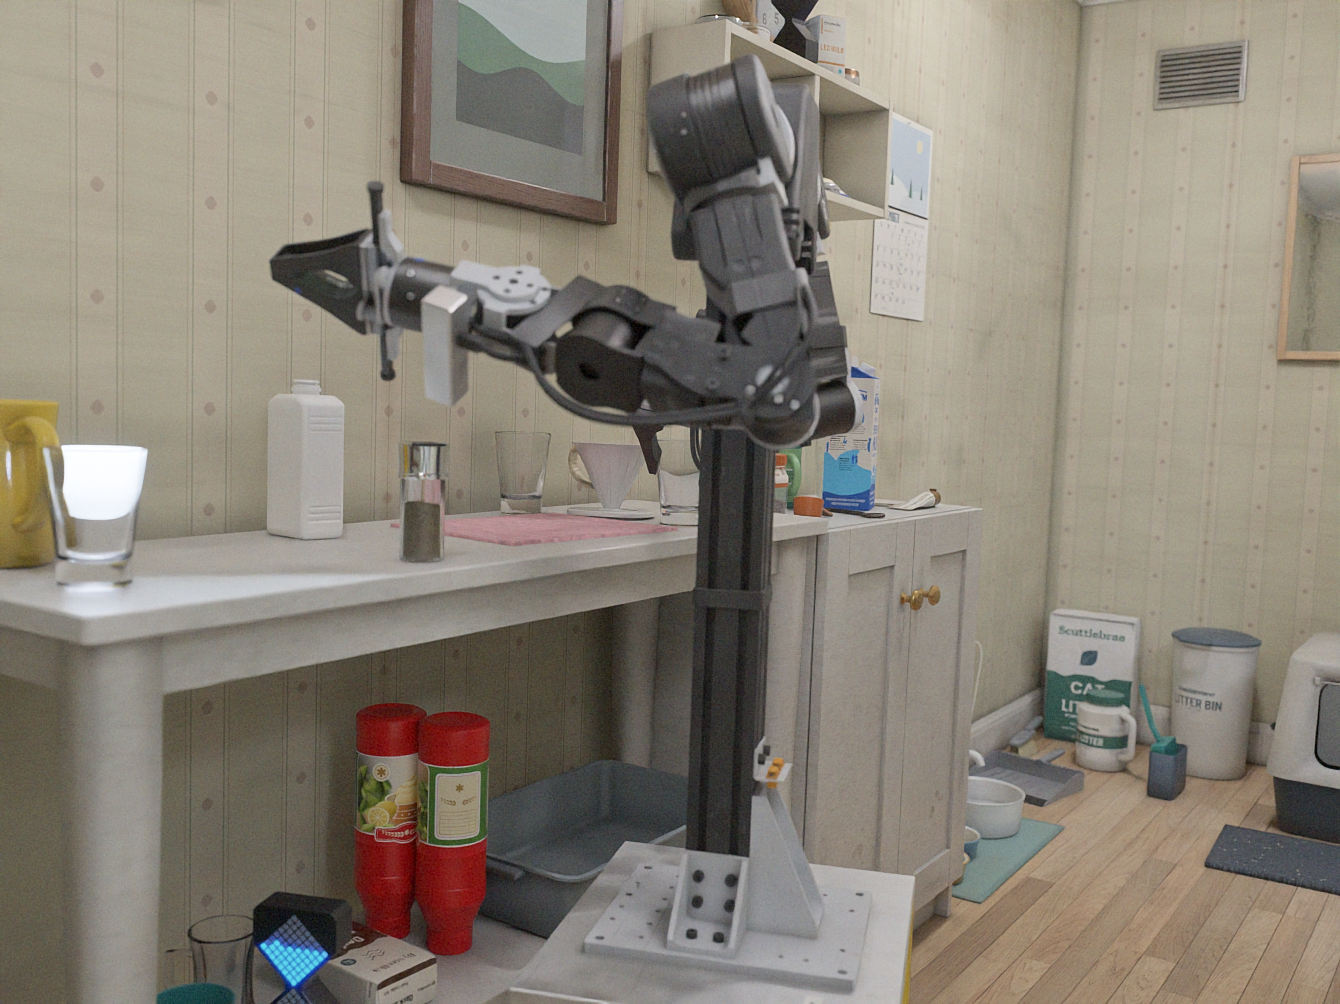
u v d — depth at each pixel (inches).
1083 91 145.14
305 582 41.64
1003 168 128.23
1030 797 122.53
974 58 119.84
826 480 85.70
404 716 56.02
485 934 58.06
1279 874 103.66
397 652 63.86
